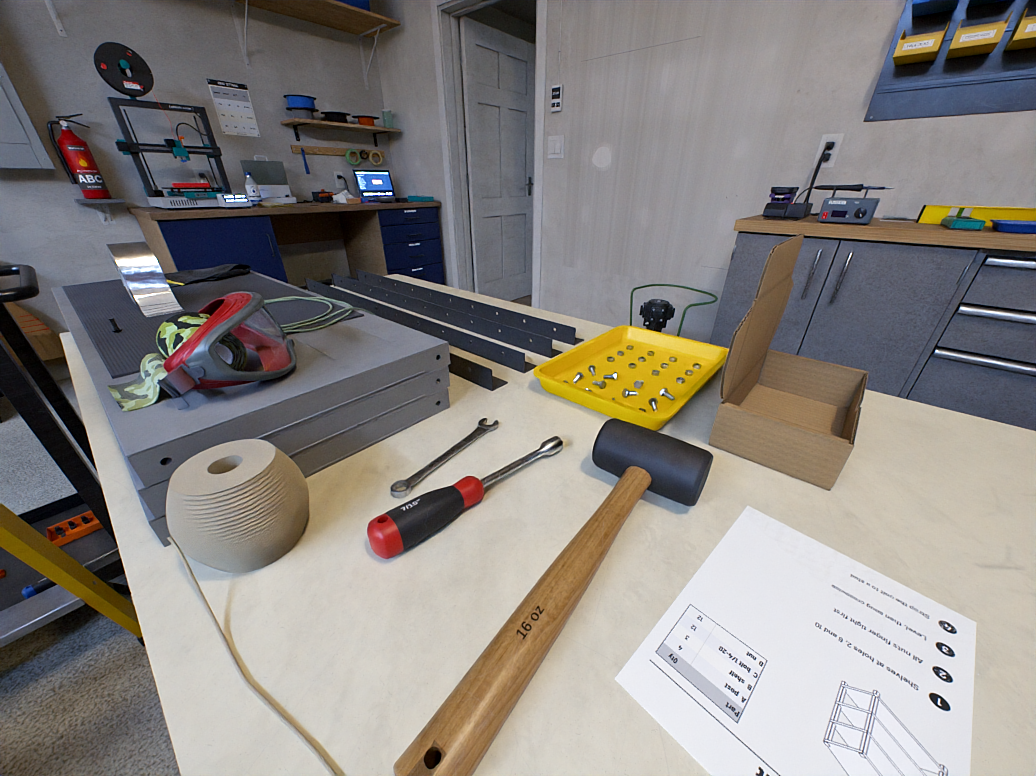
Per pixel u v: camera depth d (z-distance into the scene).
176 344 0.338
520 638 0.227
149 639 0.252
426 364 0.461
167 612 0.268
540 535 0.327
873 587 0.285
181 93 2.271
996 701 0.223
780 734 0.209
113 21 2.011
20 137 1.840
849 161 1.512
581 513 0.349
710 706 0.220
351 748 0.204
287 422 0.357
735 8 1.566
